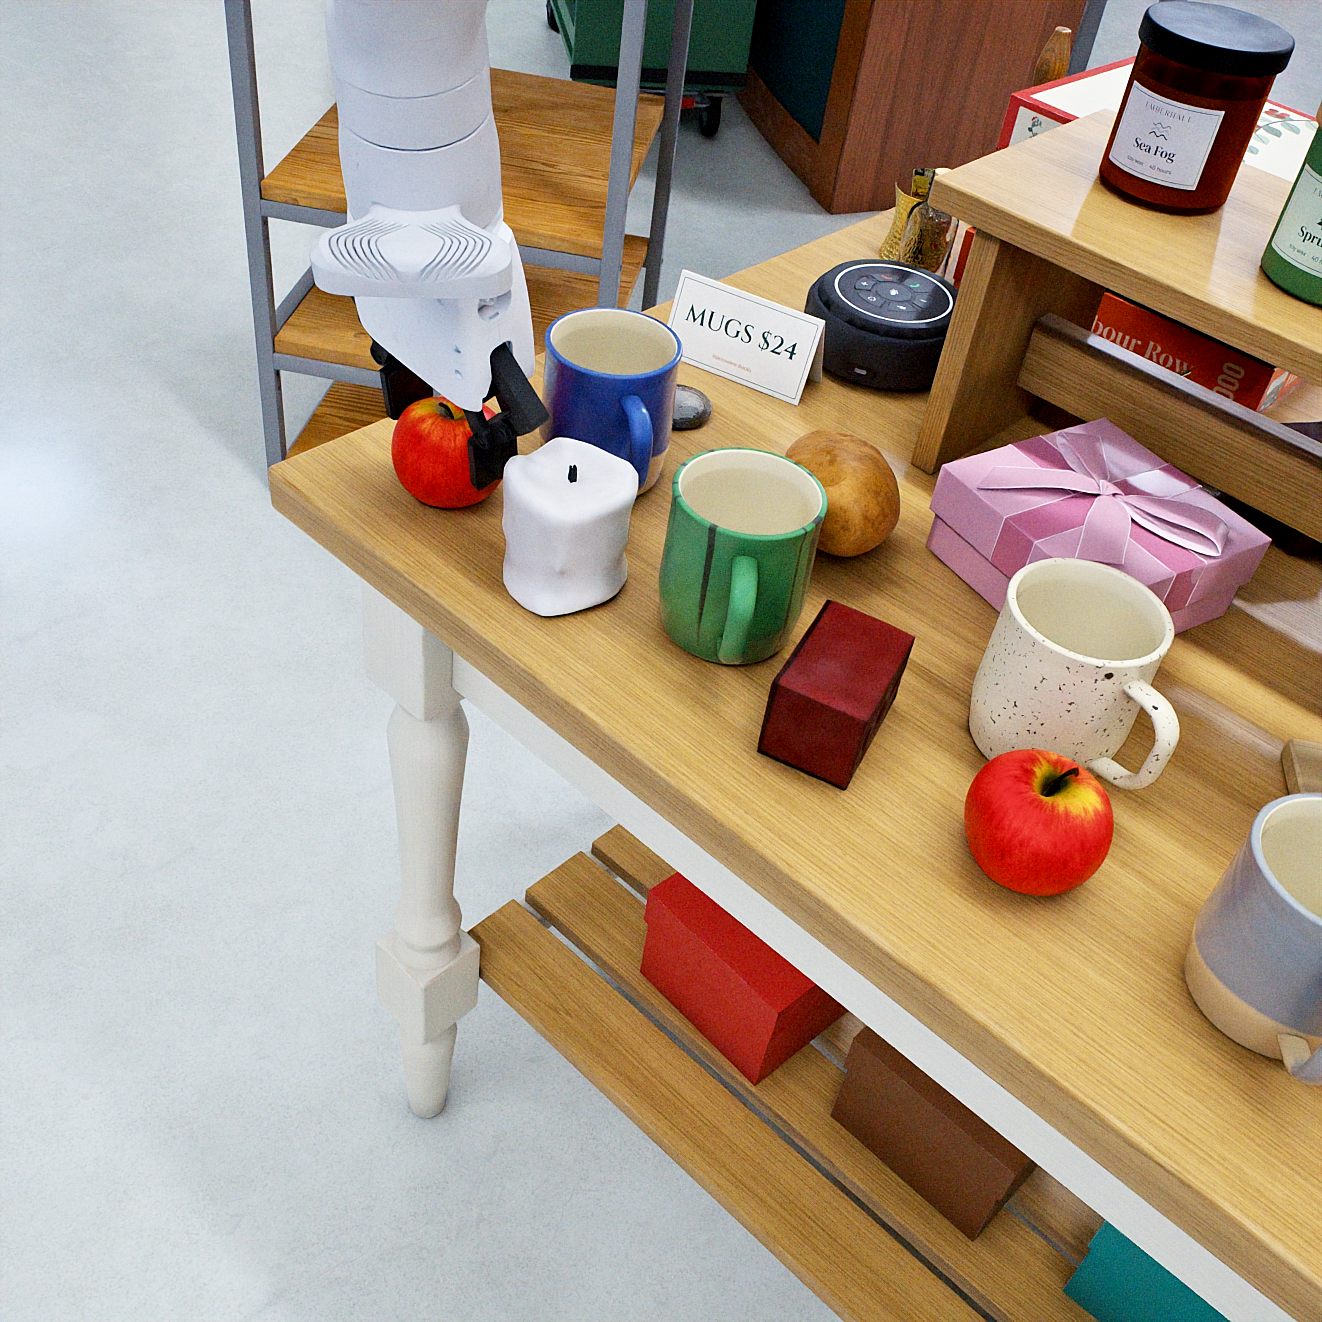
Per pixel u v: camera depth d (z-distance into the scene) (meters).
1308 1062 0.559
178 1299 1.202
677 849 0.841
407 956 1.167
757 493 0.773
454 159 0.634
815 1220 1.085
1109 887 0.679
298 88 3.141
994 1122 0.743
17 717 1.670
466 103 0.617
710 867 0.825
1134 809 0.720
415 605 0.803
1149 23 0.770
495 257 0.632
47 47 3.158
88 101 2.970
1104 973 0.640
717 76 3.033
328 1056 1.386
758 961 1.118
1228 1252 0.570
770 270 1.120
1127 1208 0.699
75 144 2.813
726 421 0.949
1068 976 0.637
